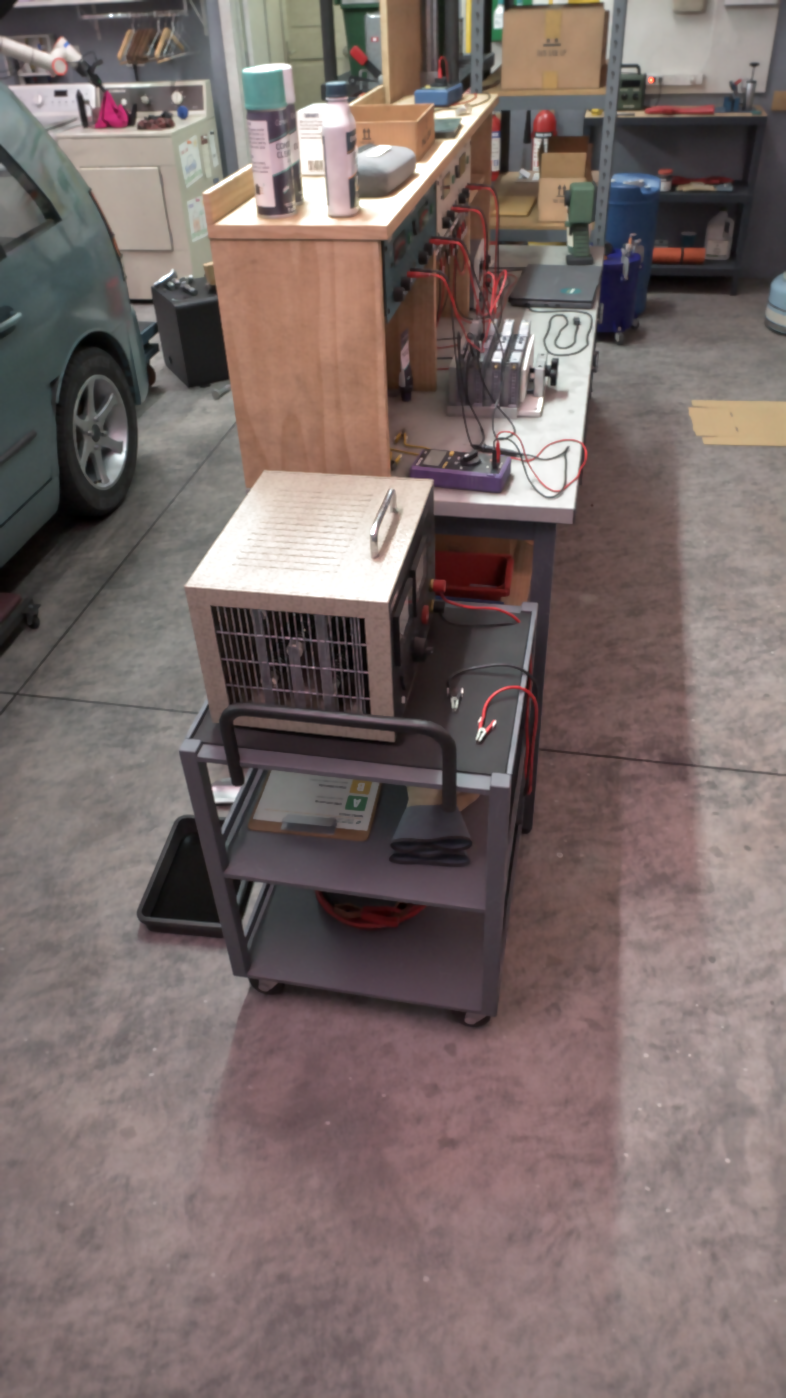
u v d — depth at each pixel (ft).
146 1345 4.778
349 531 4.798
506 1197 5.278
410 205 5.206
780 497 11.505
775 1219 5.126
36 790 8.001
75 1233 5.215
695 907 6.782
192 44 18.014
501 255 9.789
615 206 15.753
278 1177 5.414
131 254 18.165
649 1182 5.309
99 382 11.315
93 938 6.780
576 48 9.226
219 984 6.440
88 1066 6.001
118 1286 4.998
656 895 6.880
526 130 17.479
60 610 10.170
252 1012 6.261
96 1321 4.871
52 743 8.468
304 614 4.896
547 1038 6.029
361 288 4.943
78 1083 5.913
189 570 10.710
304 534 4.792
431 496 5.191
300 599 4.364
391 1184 5.359
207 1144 5.580
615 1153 5.444
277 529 4.844
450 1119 5.642
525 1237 5.111
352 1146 5.538
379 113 6.517
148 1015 6.273
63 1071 5.980
